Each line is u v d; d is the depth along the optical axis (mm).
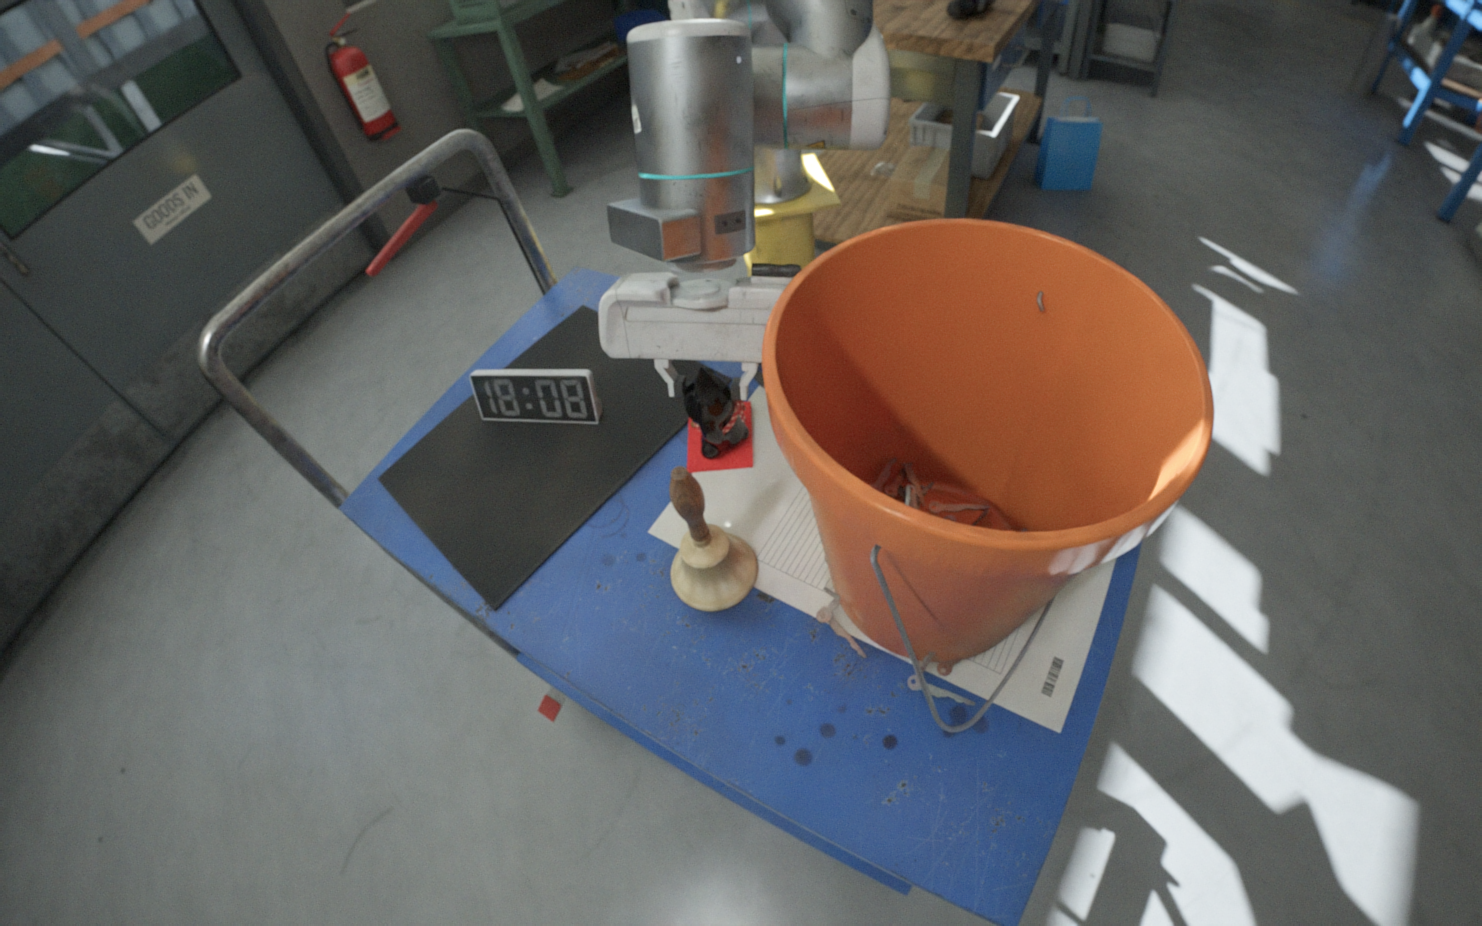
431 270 2462
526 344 821
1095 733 1077
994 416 505
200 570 1674
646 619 560
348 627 1475
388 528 668
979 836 409
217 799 1217
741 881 1032
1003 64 1297
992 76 1257
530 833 1128
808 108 482
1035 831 402
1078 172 2111
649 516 626
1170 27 2356
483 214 2689
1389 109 2537
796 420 311
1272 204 2008
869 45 469
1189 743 1020
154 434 1981
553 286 962
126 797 1230
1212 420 272
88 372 1682
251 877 1097
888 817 430
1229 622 1141
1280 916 789
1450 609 1011
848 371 466
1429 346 1467
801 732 480
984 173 1873
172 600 1618
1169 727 1048
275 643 1473
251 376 2266
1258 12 3733
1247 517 1273
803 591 553
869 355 469
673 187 454
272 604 1553
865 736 470
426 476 702
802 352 403
